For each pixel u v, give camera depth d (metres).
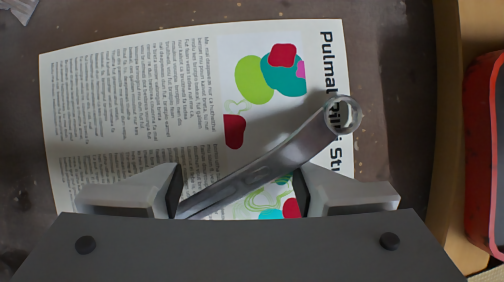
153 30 0.128
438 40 0.132
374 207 0.085
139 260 0.059
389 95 0.137
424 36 0.136
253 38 0.130
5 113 0.126
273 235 0.070
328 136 0.125
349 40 0.134
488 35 0.115
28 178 0.131
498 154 0.108
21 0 0.119
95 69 0.127
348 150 0.138
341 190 0.088
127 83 0.129
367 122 0.138
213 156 0.134
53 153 0.129
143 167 0.133
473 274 0.129
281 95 0.133
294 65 0.132
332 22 0.131
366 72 0.136
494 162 0.101
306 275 0.057
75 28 0.125
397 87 0.137
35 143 0.129
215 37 0.129
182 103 0.131
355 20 0.133
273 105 0.134
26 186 0.131
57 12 0.123
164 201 0.101
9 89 0.125
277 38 0.131
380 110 0.138
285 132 0.135
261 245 0.066
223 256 0.063
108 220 0.072
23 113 0.127
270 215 0.139
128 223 0.071
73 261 0.056
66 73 0.126
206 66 0.130
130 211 0.081
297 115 0.135
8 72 0.124
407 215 0.075
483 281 0.128
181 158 0.134
